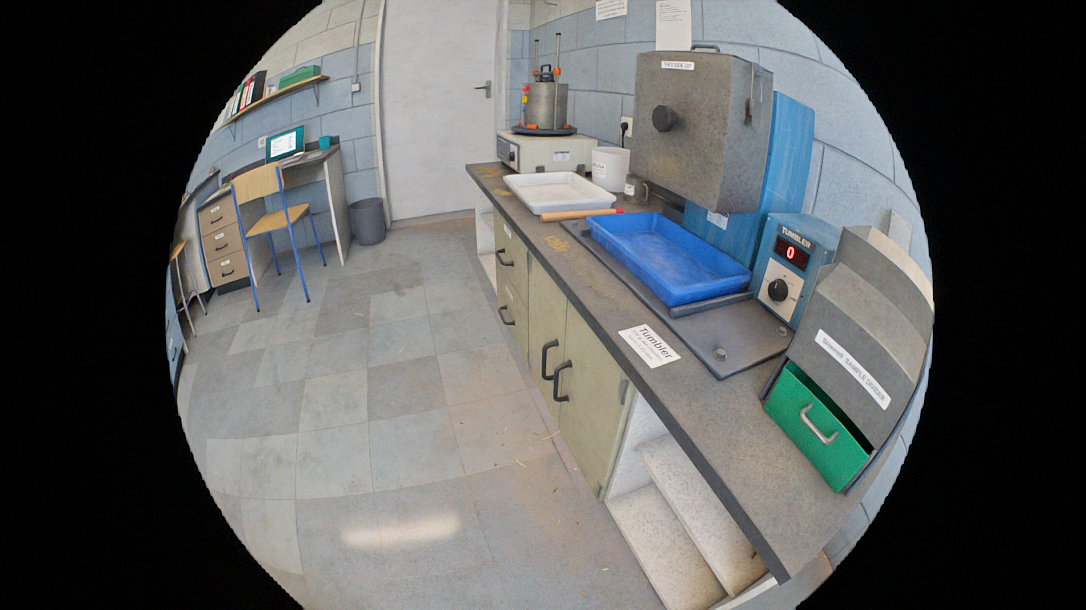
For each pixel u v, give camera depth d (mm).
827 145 638
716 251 786
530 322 1168
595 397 785
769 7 535
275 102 1721
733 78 474
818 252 534
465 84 2412
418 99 2348
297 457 1002
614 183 1331
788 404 429
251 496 798
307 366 1387
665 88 637
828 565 609
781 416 443
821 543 274
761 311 682
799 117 585
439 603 688
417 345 1552
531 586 760
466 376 1412
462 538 869
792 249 589
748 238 744
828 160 653
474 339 1602
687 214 928
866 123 467
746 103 508
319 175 2181
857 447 306
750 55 747
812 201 745
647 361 573
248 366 1333
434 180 2755
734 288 705
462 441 1156
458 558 815
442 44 2155
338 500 904
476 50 2276
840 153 606
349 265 2172
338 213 2095
